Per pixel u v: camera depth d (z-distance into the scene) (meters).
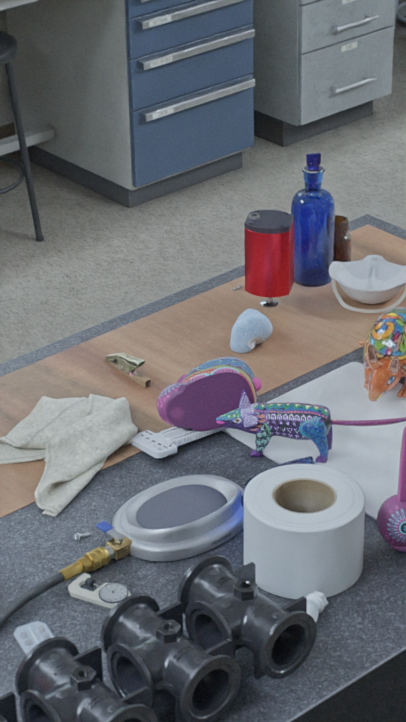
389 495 2.337
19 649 2.067
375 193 5.627
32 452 2.443
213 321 2.798
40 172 5.832
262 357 2.689
